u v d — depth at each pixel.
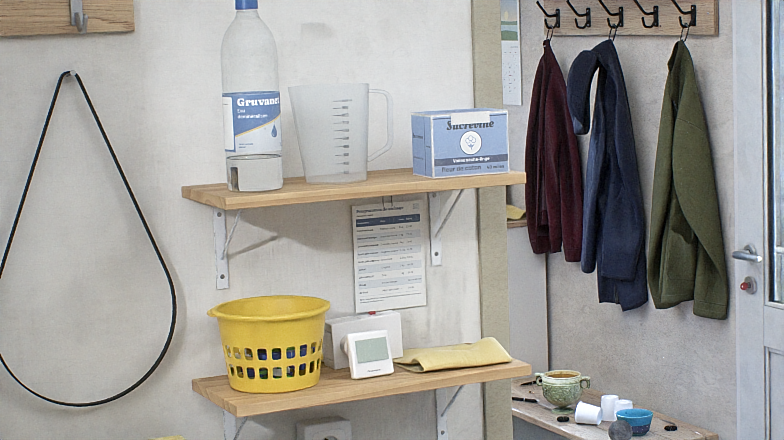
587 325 5.753
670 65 4.961
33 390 2.545
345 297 2.750
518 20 5.994
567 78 5.220
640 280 5.363
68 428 2.574
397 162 2.765
